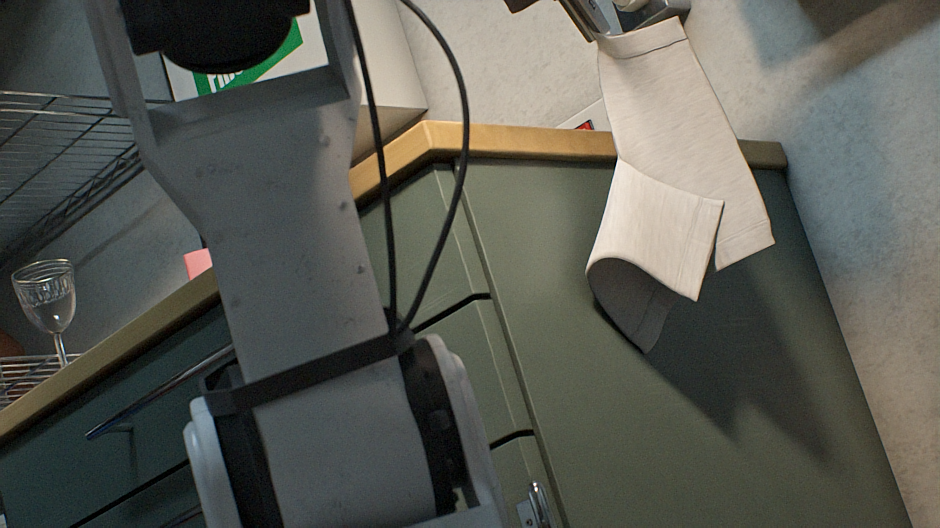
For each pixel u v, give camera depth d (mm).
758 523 1735
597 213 1757
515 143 1700
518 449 1571
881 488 1892
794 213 1987
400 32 2407
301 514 1256
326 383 1260
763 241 1695
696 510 1682
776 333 1876
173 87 2545
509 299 1625
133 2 1212
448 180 1641
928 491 1890
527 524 1562
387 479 1260
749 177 1708
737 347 1822
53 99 2570
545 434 1587
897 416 1913
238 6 1228
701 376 1765
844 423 1894
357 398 1258
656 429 1689
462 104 1289
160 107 1343
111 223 2881
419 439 1258
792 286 1929
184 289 1873
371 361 1257
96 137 2905
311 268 1269
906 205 1901
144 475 1946
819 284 1965
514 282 1639
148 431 1940
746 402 1797
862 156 1936
